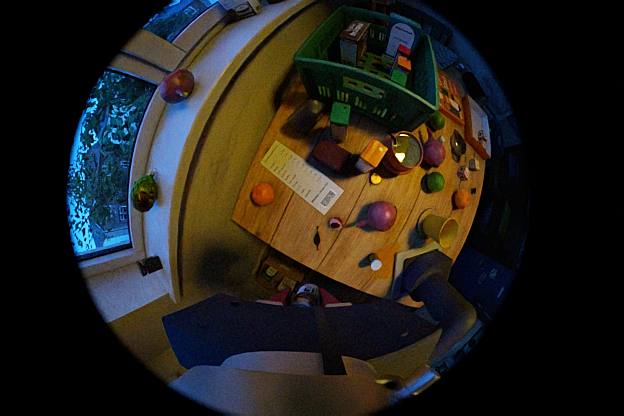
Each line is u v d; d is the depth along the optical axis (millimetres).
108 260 117
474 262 465
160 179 213
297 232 396
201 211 344
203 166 290
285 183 396
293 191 394
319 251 384
